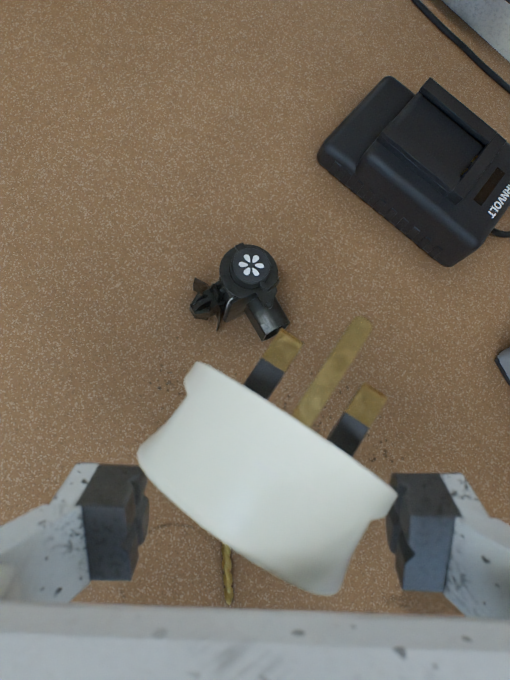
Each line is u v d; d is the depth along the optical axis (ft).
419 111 1.384
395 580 1.240
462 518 0.316
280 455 0.282
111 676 0.186
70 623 0.208
